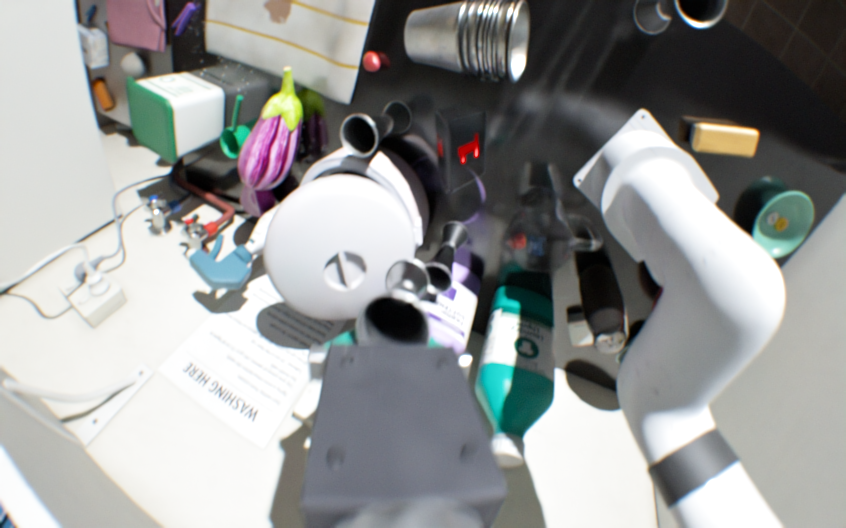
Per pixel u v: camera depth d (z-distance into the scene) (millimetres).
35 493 90
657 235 212
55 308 339
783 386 272
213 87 462
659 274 211
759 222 296
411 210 396
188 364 380
